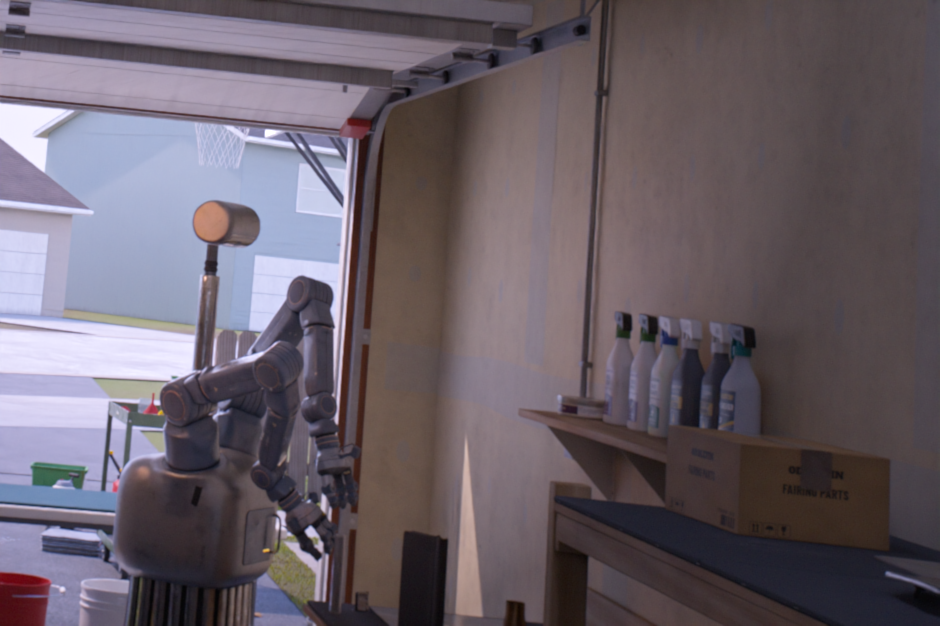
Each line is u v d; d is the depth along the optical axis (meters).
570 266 5.607
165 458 5.200
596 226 5.410
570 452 5.088
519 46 5.042
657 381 4.593
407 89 6.497
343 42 5.510
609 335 5.220
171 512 5.148
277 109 6.846
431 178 7.095
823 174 4.022
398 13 4.920
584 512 3.431
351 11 4.928
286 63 6.095
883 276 3.730
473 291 6.641
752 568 2.869
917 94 3.666
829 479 3.319
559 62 5.905
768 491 3.303
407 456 6.975
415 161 7.097
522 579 5.801
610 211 5.305
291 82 6.574
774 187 4.254
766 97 4.342
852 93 3.928
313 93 6.662
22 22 5.750
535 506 5.734
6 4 5.368
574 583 3.602
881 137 3.789
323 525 5.061
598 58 5.453
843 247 3.903
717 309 4.504
